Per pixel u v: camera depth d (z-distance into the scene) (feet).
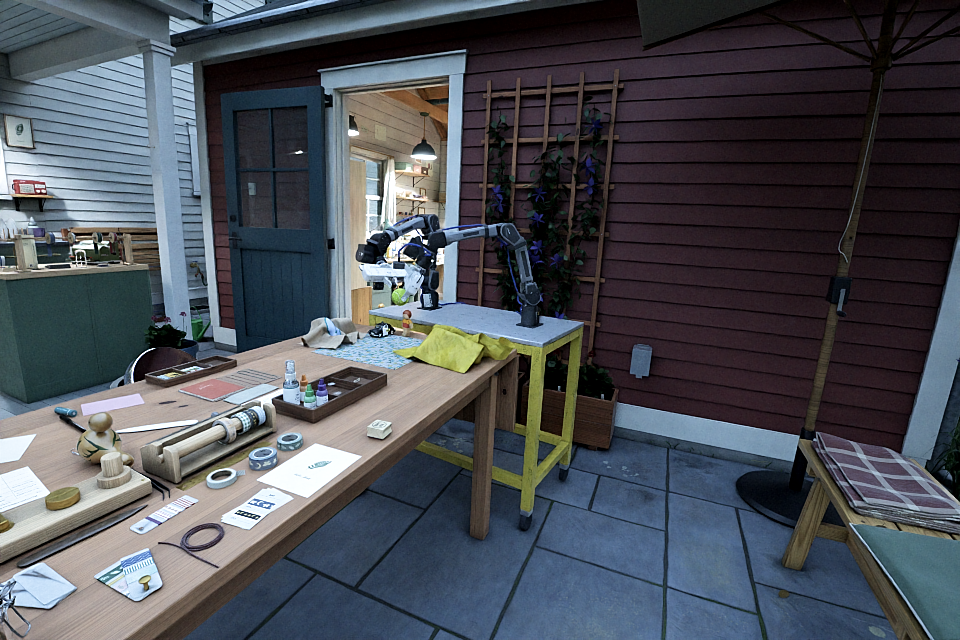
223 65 10.748
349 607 4.331
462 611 4.349
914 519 3.574
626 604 4.504
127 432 2.751
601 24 7.216
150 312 10.400
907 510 3.592
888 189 6.087
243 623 4.078
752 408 7.290
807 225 6.546
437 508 5.957
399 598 4.470
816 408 5.996
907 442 6.442
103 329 9.510
